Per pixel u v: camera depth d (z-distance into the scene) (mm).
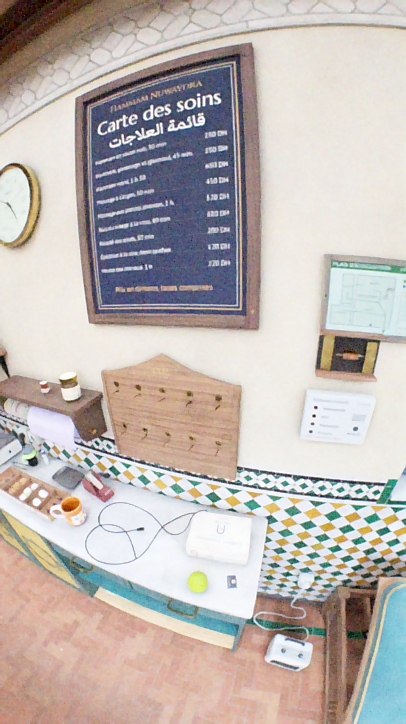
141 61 473
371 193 467
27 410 1023
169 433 888
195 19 379
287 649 778
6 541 1348
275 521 928
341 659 647
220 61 424
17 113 619
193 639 993
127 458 1053
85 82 527
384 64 321
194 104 491
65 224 743
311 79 396
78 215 693
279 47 377
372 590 912
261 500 905
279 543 978
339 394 646
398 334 553
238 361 732
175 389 811
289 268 598
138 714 610
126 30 426
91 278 768
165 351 796
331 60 358
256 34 374
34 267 849
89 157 622
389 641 476
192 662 872
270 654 782
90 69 502
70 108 581
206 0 344
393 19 248
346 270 546
